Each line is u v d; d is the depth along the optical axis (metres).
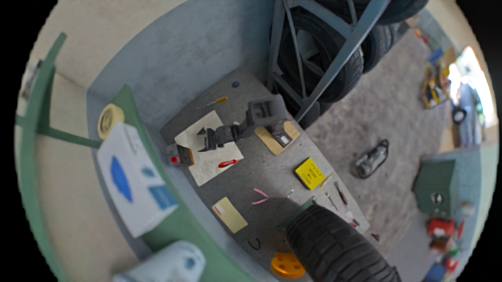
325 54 1.053
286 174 0.859
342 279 0.232
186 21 0.454
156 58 0.507
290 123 0.897
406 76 2.041
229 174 0.861
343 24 0.356
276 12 0.546
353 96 1.901
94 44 0.215
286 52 1.019
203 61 0.744
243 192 0.842
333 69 0.553
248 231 0.799
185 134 0.904
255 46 0.918
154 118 0.816
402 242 1.427
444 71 1.150
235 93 0.950
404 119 1.848
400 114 1.864
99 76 0.324
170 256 0.193
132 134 0.294
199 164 0.871
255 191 0.843
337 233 0.338
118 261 0.154
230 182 0.853
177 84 0.748
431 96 1.763
